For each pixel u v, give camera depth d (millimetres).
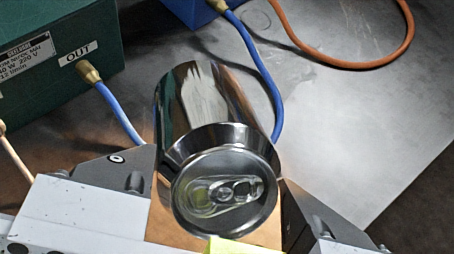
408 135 616
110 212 166
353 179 571
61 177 175
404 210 1472
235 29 693
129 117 589
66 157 550
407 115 634
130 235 162
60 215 158
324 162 580
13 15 487
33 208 157
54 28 496
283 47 682
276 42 685
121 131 577
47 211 158
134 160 212
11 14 487
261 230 523
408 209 1475
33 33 482
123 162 205
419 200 1497
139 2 705
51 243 148
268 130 599
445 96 660
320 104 630
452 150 1618
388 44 707
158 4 706
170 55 652
